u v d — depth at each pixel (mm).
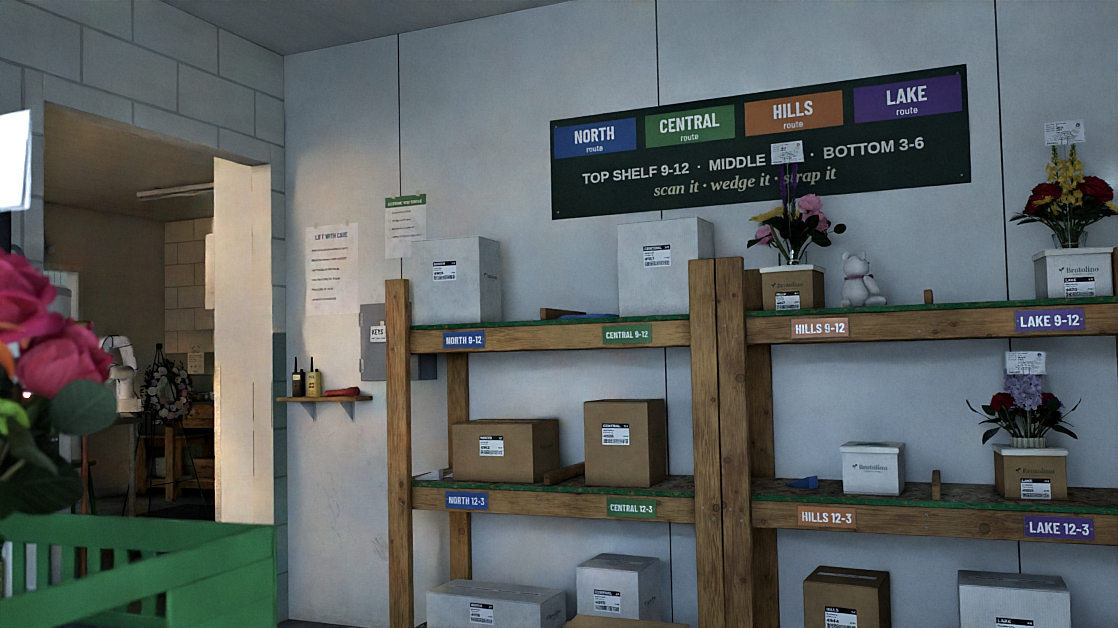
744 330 2904
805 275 2948
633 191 3576
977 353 3078
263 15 3811
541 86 3762
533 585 3704
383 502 4004
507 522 3760
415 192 3990
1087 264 2640
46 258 7877
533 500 3213
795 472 3304
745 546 2871
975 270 3088
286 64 4299
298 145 4255
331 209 4167
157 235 9009
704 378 2941
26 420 621
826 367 3273
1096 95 2962
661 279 3111
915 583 3132
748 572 2865
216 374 4405
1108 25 2955
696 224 3061
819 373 3282
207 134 3832
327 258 4161
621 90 3621
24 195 631
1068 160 2745
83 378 625
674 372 3497
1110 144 2942
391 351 3422
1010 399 2752
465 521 3791
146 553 847
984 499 2705
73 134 5658
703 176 3466
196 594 707
